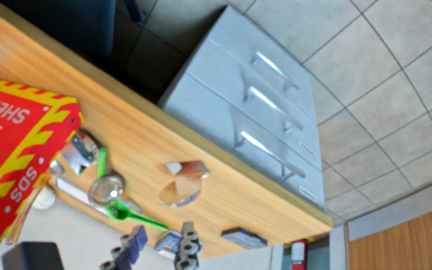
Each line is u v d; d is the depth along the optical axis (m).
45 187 0.650
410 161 1.204
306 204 0.444
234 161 0.385
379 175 1.355
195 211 0.519
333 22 0.807
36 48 0.274
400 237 1.317
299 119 0.649
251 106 0.533
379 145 1.185
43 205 0.643
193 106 0.422
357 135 1.174
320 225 0.454
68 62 0.288
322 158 1.361
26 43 0.270
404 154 1.179
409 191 1.401
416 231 1.230
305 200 0.482
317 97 1.074
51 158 0.301
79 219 0.773
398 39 0.767
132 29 1.016
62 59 0.284
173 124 0.349
